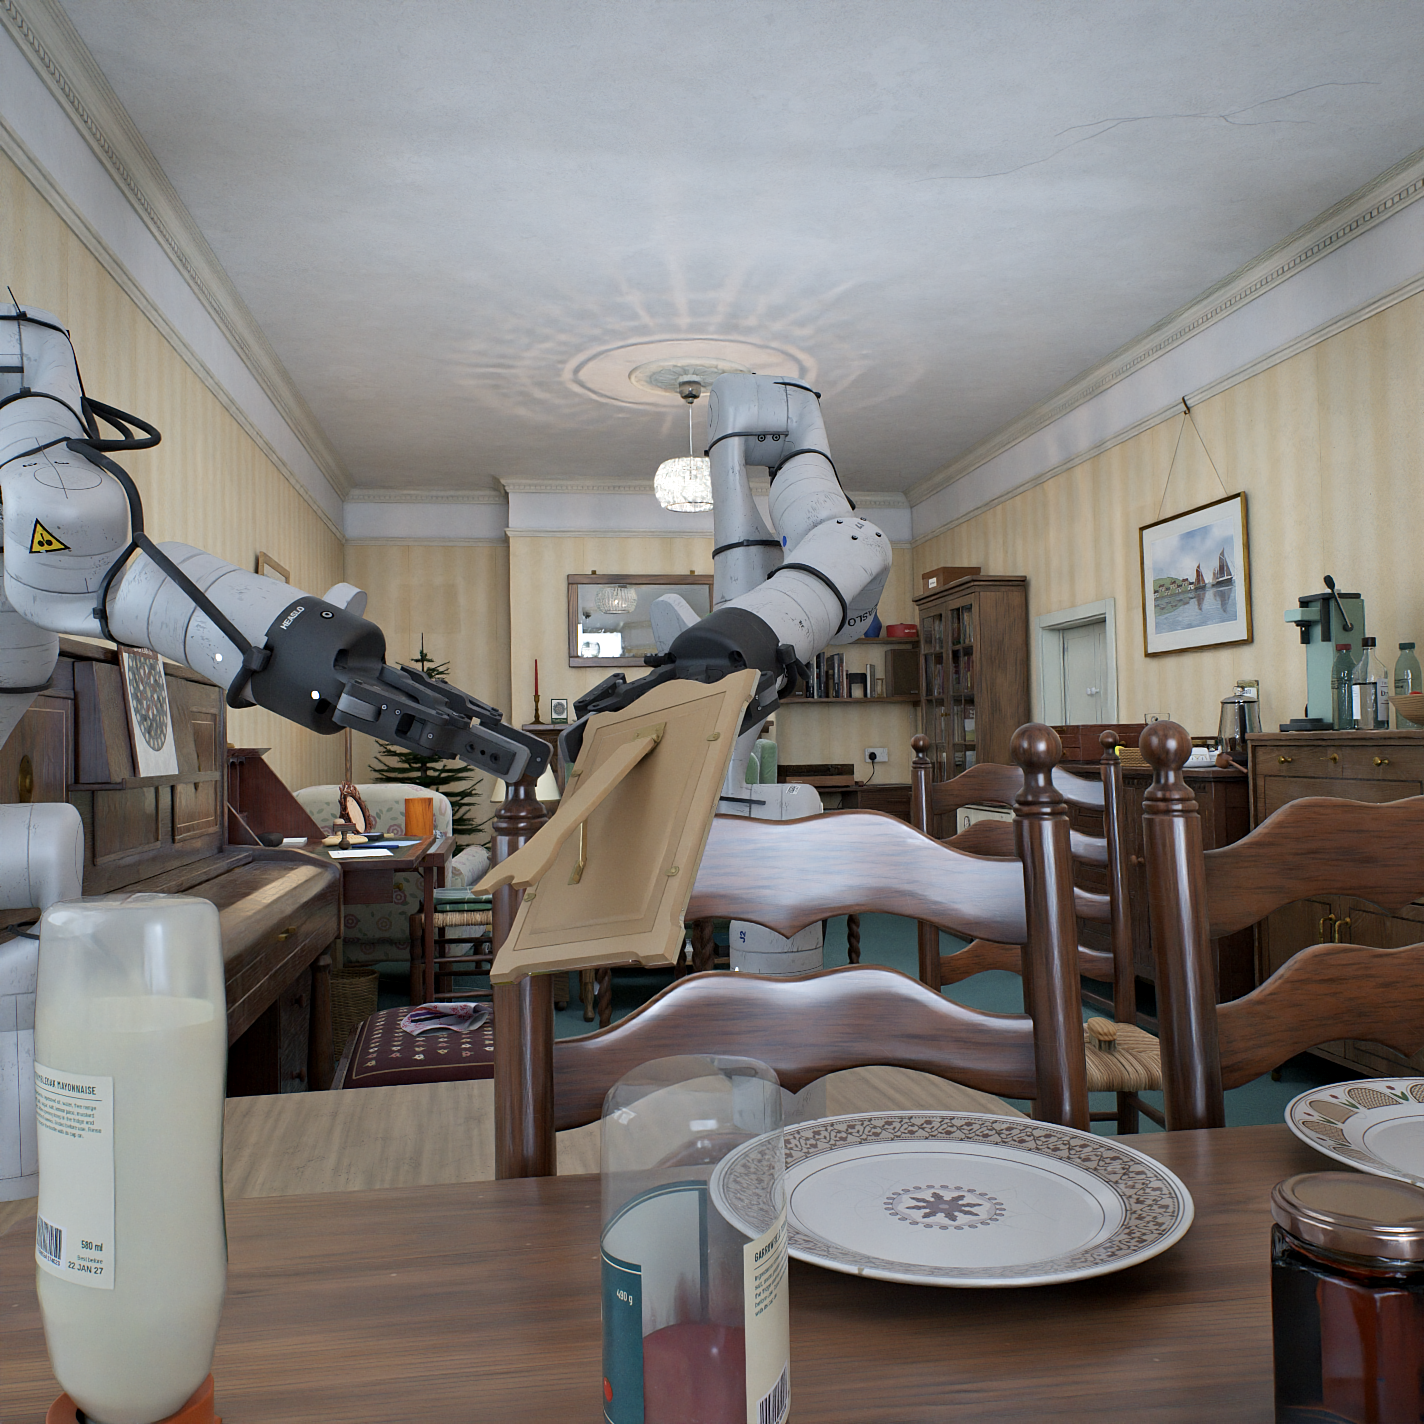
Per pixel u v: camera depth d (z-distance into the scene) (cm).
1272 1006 93.4
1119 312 472.0
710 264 417.0
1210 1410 50.1
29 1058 104.8
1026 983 90.8
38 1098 43.4
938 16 276.4
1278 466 424.3
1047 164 348.8
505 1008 83.7
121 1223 41.3
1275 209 381.7
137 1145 41.3
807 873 91.3
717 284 435.3
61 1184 42.3
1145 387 512.7
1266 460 431.0
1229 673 455.3
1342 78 305.9
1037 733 92.1
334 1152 114.7
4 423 84.7
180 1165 41.9
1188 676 483.1
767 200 368.6
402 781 711.8
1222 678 459.8
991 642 626.8
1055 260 419.2
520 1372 54.2
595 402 582.0
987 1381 52.7
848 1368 54.0
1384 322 371.7
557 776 734.8
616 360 519.1
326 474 687.6
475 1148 115.1
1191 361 477.7
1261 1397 51.0
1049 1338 56.4
